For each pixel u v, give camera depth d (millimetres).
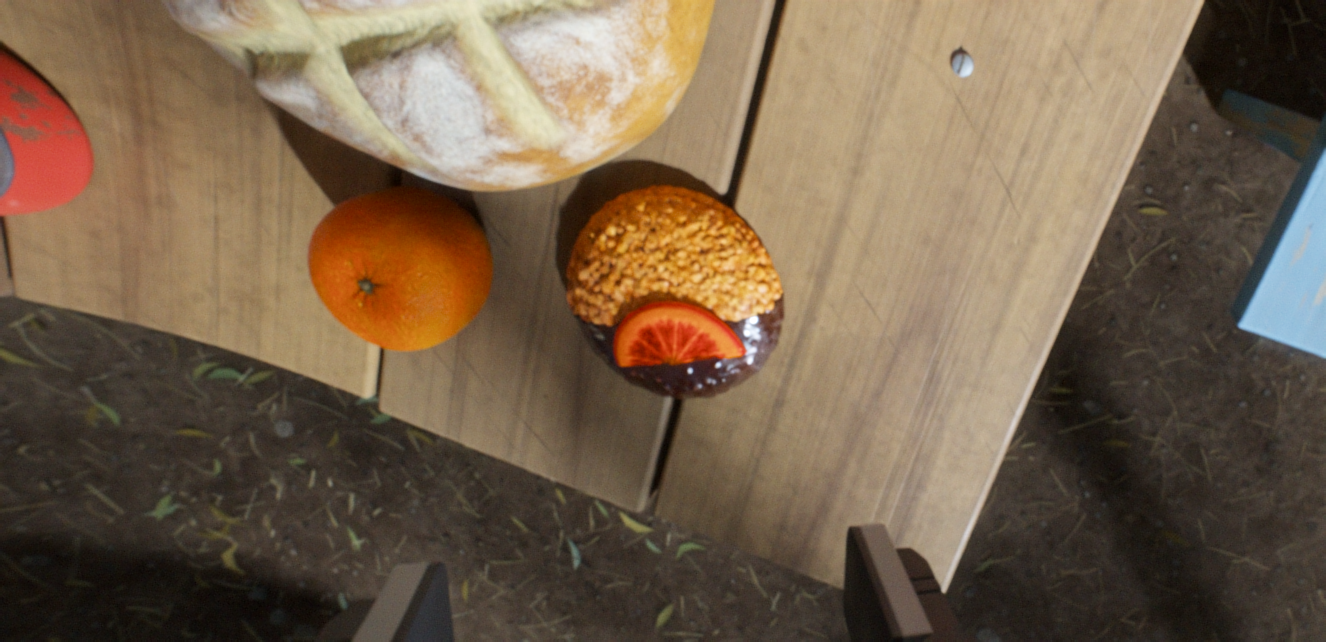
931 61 297
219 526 1439
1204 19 973
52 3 336
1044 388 1152
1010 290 321
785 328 340
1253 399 1116
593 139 271
